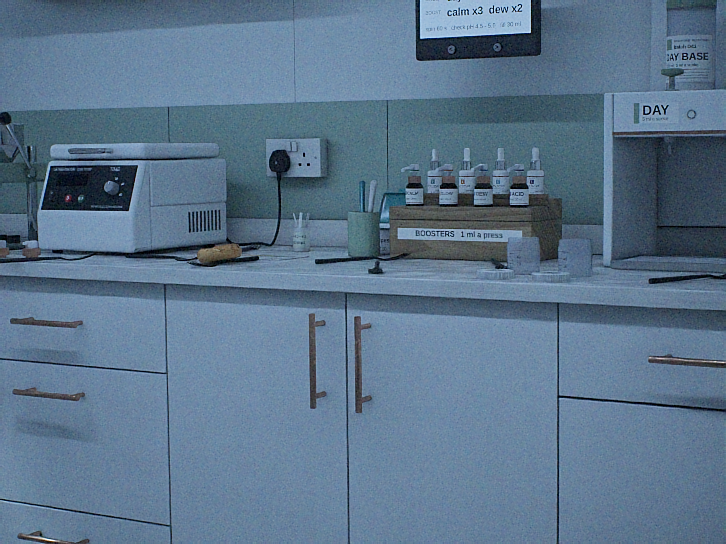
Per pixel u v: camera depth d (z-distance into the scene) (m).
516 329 2.320
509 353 2.330
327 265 2.670
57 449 2.852
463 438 2.386
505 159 2.954
